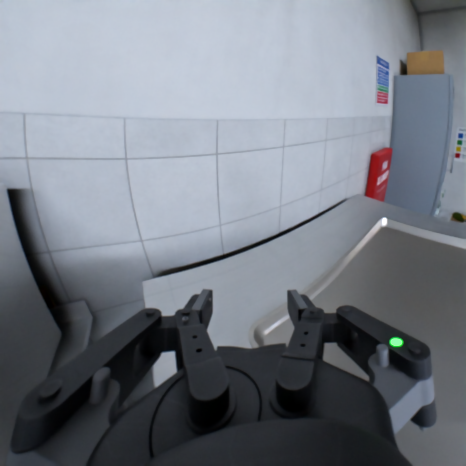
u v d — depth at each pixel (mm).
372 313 144
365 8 669
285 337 118
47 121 126
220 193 305
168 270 220
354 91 602
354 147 615
